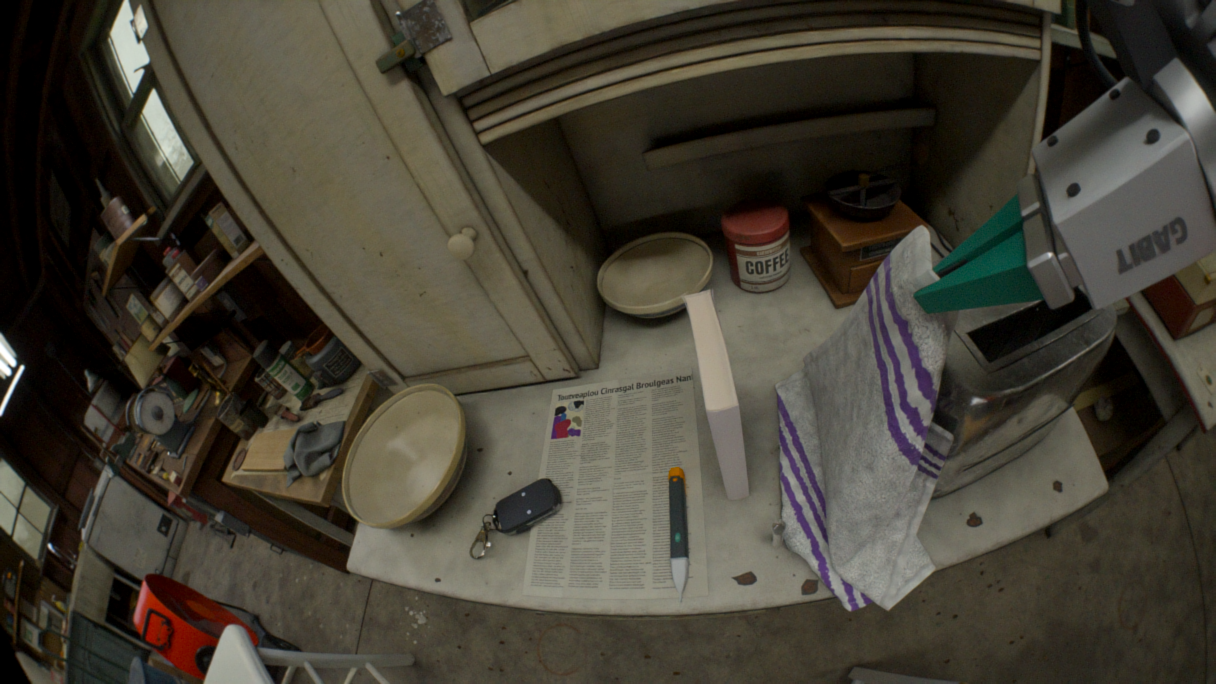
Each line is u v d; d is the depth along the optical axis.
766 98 0.555
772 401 0.471
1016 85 0.265
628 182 0.683
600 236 0.743
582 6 0.249
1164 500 0.411
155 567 1.356
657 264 0.690
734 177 0.663
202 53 0.213
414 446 0.574
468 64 0.281
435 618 1.137
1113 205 0.055
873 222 0.471
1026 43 0.202
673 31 0.278
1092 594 0.455
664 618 0.855
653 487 0.442
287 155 0.332
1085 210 0.065
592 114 0.595
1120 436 0.513
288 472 0.717
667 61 0.296
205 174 0.579
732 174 0.660
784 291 0.590
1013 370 0.203
